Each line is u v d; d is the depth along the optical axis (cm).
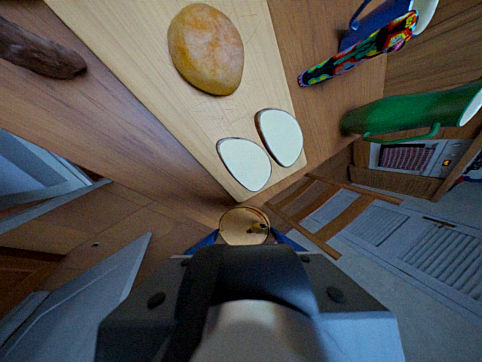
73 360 44.0
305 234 47.6
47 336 57.9
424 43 72.1
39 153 47.2
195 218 28.1
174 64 14.8
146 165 19.8
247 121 21.4
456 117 20.0
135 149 18.3
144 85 14.5
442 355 76.3
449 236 115.2
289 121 23.2
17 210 65.6
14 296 57.2
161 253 116.2
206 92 17.2
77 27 11.2
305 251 10.5
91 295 67.8
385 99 26.3
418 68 79.6
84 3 10.9
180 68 13.5
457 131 88.7
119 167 18.4
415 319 89.2
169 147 20.0
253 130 22.6
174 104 16.3
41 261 71.1
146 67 13.9
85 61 13.3
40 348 54.1
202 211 28.1
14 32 8.8
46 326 63.8
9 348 62.4
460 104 19.1
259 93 20.2
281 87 21.3
